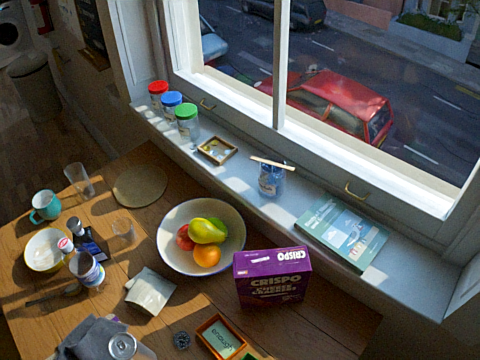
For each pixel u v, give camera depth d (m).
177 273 0.727
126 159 1.075
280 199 0.765
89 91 1.694
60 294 0.615
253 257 0.583
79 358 0.459
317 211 0.712
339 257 0.615
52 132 2.236
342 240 0.644
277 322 0.633
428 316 0.496
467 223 0.529
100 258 0.707
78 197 0.901
